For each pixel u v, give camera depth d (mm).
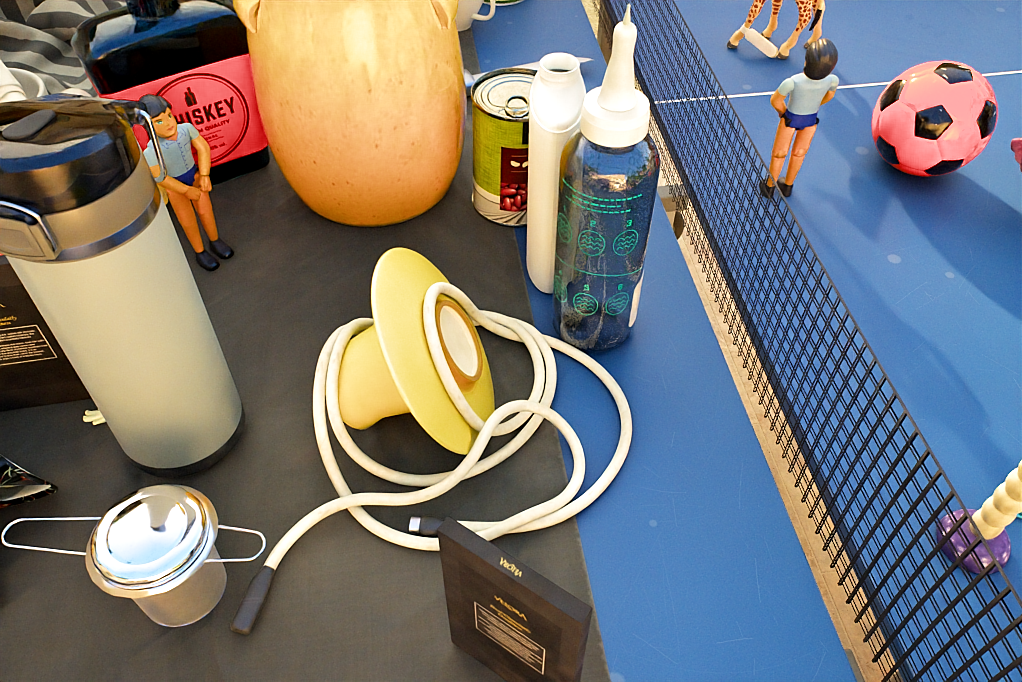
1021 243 721
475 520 541
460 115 695
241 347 639
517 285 684
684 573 518
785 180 756
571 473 566
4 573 517
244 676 475
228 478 561
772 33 957
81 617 498
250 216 740
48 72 890
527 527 531
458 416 531
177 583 446
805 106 687
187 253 708
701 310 668
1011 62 915
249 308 666
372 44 598
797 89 676
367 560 522
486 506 548
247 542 530
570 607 363
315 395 540
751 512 547
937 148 723
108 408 500
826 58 650
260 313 662
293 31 595
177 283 463
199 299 496
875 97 870
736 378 1599
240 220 737
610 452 577
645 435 587
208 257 693
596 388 615
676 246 718
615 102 495
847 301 675
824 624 498
